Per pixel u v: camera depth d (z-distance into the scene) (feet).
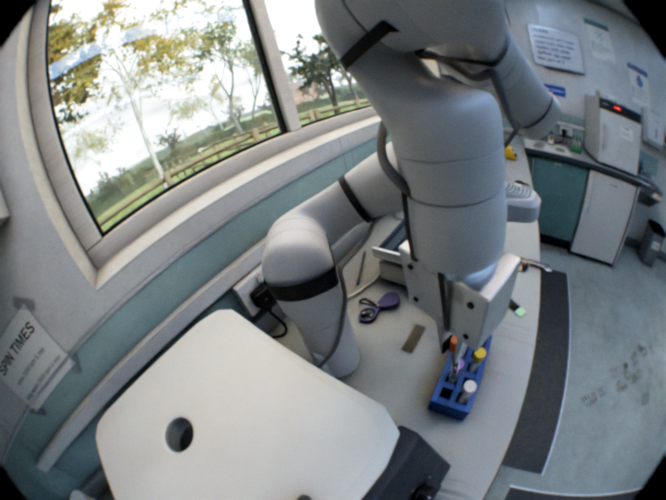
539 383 2.968
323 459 0.531
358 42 0.283
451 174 0.352
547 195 4.752
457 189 0.366
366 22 0.250
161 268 1.234
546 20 2.343
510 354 1.270
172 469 0.501
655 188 1.851
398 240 1.964
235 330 1.031
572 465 1.371
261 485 0.476
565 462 1.519
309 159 1.982
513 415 0.951
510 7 2.861
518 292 1.628
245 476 0.501
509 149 3.814
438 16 0.185
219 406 0.722
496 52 0.239
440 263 0.491
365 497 0.494
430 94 0.310
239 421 0.666
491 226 0.400
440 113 0.299
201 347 0.980
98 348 0.932
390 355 1.573
